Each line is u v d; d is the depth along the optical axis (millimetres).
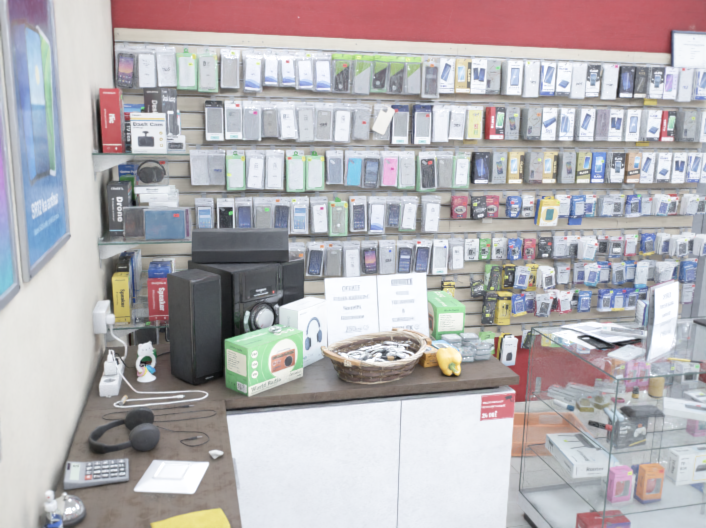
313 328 2482
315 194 3812
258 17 3565
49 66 1746
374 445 2350
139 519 1513
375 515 2409
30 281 1487
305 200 3722
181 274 2276
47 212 1659
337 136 3684
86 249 2313
